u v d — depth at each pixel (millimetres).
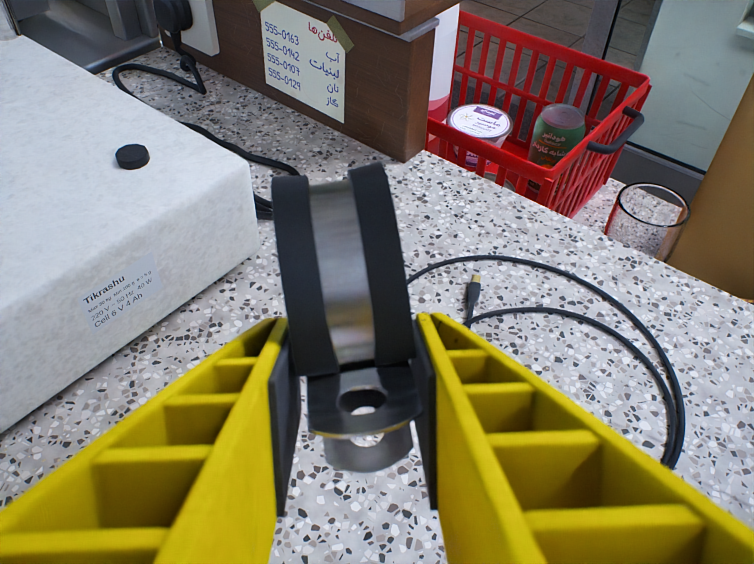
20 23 813
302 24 609
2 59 546
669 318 499
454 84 2532
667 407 442
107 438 61
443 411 73
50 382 408
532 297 510
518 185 717
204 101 698
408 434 109
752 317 502
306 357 92
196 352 463
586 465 58
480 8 3033
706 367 467
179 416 70
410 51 546
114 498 57
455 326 98
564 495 59
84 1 846
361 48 579
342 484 396
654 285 523
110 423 421
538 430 71
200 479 52
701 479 406
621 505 55
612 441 57
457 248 547
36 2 796
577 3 3108
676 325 494
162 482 57
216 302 497
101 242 394
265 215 559
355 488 394
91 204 419
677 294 517
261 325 102
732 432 430
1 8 552
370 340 94
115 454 58
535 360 467
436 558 367
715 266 752
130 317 437
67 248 389
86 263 387
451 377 75
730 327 494
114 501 57
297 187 96
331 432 80
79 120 486
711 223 725
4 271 375
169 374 449
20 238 394
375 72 584
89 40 787
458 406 66
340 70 610
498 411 71
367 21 542
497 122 931
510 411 72
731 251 728
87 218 409
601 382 455
